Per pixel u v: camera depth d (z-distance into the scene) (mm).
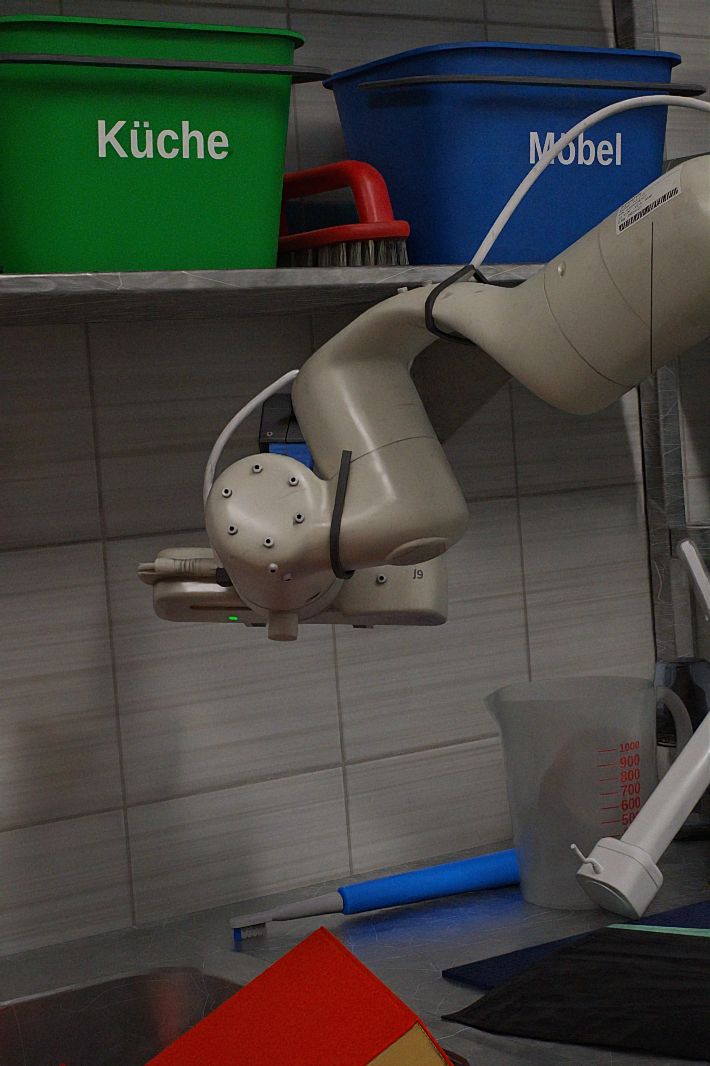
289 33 1340
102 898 1511
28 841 1476
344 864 1637
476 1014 1227
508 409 1734
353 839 1642
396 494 1193
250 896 1586
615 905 1418
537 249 1491
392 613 1332
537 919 1457
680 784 1442
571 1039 1171
